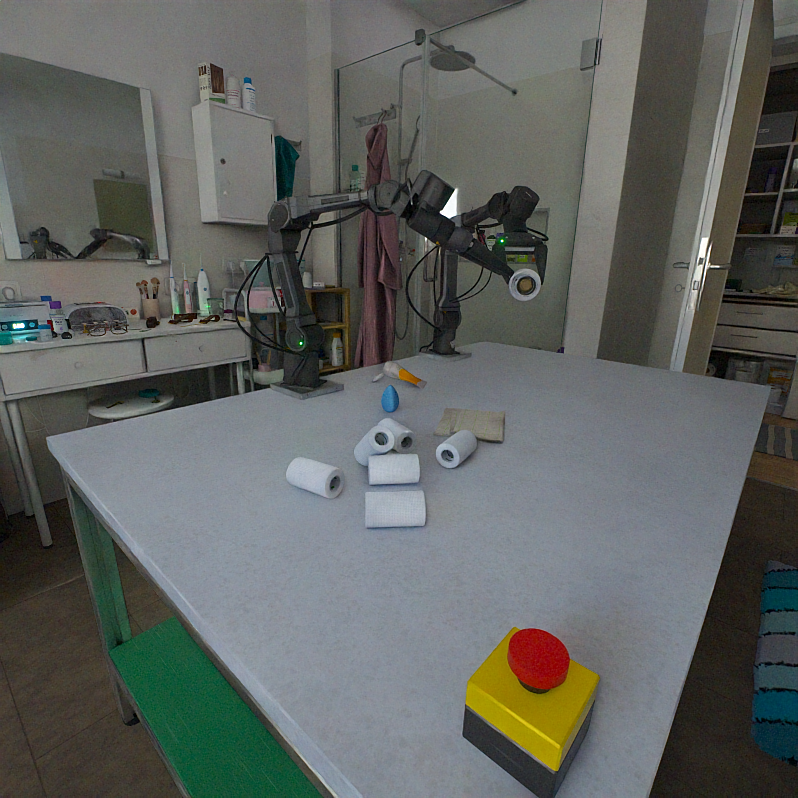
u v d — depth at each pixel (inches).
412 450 31.57
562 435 34.97
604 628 16.38
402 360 59.78
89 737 38.48
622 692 13.88
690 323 59.74
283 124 93.66
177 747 29.36
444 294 59.44
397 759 11.86
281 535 21.53
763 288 141.85
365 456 27.63
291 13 89.62
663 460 30.84
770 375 140.12
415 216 35.06
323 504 24.36
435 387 47.41
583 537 21.91
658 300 91.86
